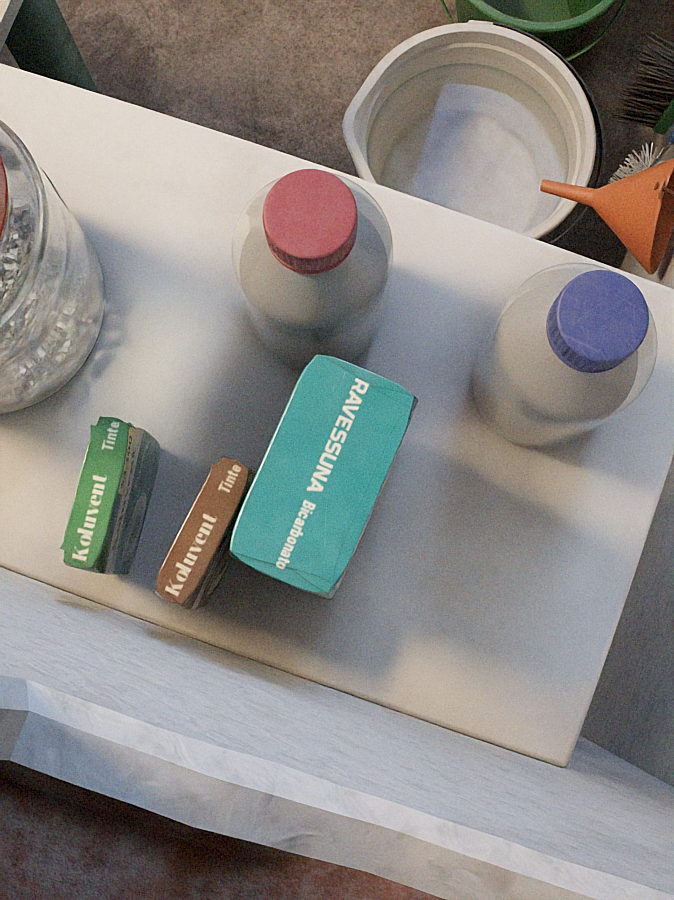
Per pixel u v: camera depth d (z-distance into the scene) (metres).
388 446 0.439
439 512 0.548
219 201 0.562
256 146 0.565
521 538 0.547
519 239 0.559
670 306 0.556
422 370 0.554
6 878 0.260
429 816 0.272
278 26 1.756
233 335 0.556
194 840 0.267
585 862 0.278
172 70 1.751
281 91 1.747
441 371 0.554
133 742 0.258
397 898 0.270
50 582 0.547
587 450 0.550
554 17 1.750
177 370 0.555
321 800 0.266
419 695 0.541
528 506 0.548
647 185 1.217
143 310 0.558
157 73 1.751
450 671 0.542
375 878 0.271
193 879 0.268
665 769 0.693
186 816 0.257
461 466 0.550
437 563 0.546
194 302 0.558
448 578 0.545
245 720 0.327
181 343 0.556
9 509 0.550
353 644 0.543
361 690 0.541
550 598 0.544
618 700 0.857
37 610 0.417
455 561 0.546
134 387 0.555
